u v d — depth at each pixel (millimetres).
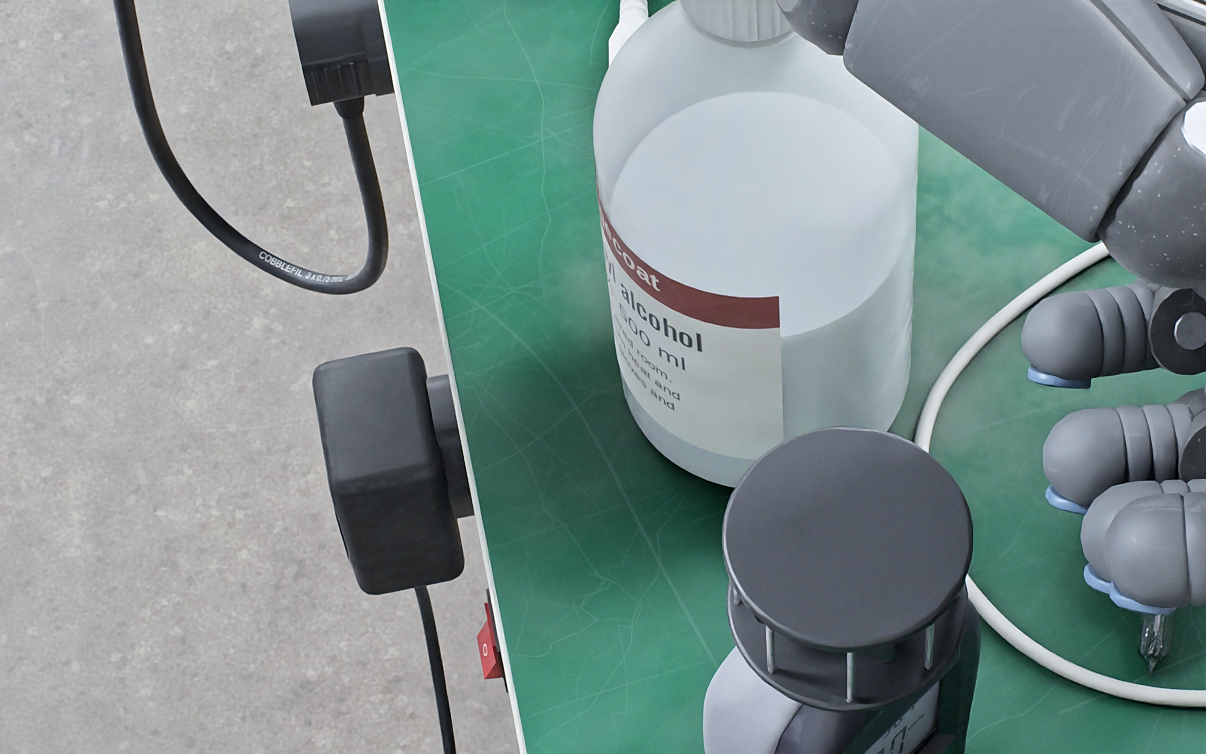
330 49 902
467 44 837
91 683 1579
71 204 1741
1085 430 570
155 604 1601
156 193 1741
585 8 840
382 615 1589
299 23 898
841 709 586
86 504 1636
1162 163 475
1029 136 481
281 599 1598
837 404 724
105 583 1610
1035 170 484
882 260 686
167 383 1673
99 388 1674
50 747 1562
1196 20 484
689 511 756
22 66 1796
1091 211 482
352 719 1559
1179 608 732
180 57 1791
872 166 661
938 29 482
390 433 815
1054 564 741
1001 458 757
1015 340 775
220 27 1801
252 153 1751
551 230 802
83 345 1690
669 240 667
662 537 752
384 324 1684
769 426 724
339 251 1711
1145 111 476
